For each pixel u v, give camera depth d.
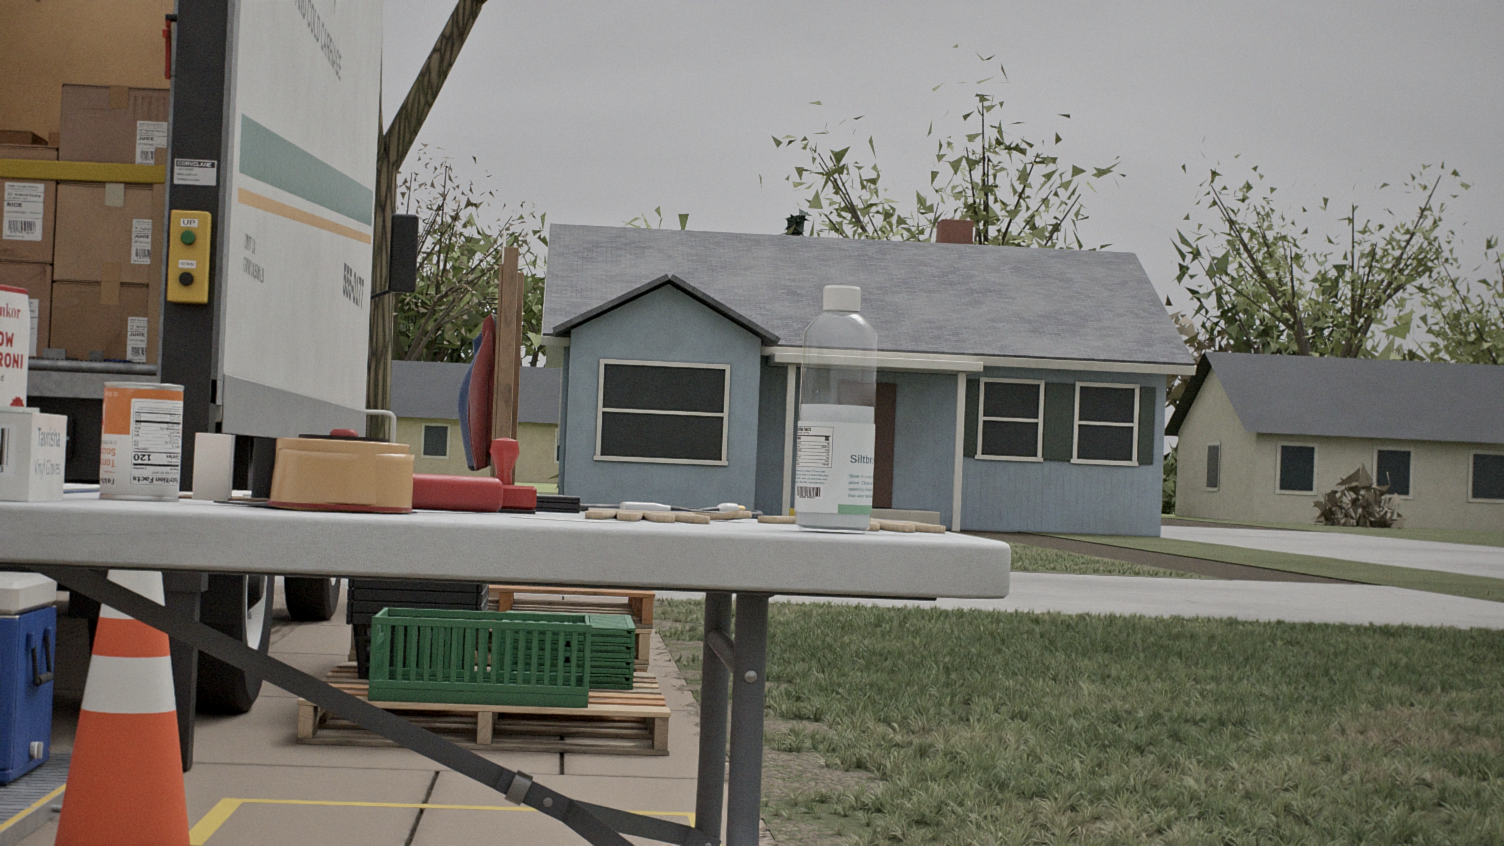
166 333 5.677
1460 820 5.699
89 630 6.692
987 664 9.865
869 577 1.827
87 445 5.727
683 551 1.816
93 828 4.226
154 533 1.785
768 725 7.229
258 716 6.952
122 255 6.177
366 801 5.333
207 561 1.788
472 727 6.761
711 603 2.397
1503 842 5.262
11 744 5.015
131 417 2.017
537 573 1.807
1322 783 6.175
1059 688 8.344
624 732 6.797
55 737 6.254
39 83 9.944
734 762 1.978
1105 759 6.728
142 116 6.187
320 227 7.985
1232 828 5.214
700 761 2.398
